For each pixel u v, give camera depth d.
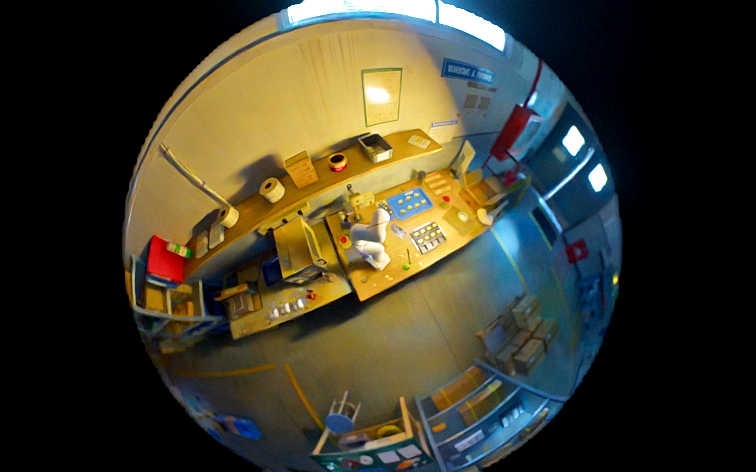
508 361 1.058
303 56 0.285
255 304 1.068
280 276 1.159
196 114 0.215
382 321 1.671
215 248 0.624
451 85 0.592
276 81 0.332
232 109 0.322
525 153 1.985
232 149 0.466
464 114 0.841
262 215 0.669
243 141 0.472
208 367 1.321
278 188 0.657
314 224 1.338
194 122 0.234
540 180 2.005
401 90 0.581
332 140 0.723
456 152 1.274
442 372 1.389
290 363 1.499
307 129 0.601
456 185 1.339
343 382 1.415
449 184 1.277
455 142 1.129
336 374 1.455
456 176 1.377
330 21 0.163
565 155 1.151
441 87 0.601
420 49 0.362
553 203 1.887
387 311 1.710
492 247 1.899
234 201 0.698
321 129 0.636
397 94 0.597
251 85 0.288
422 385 1.351
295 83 0.380
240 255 1.128
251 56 0.165
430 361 1.458
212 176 0.493
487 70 0.454
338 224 1.245
